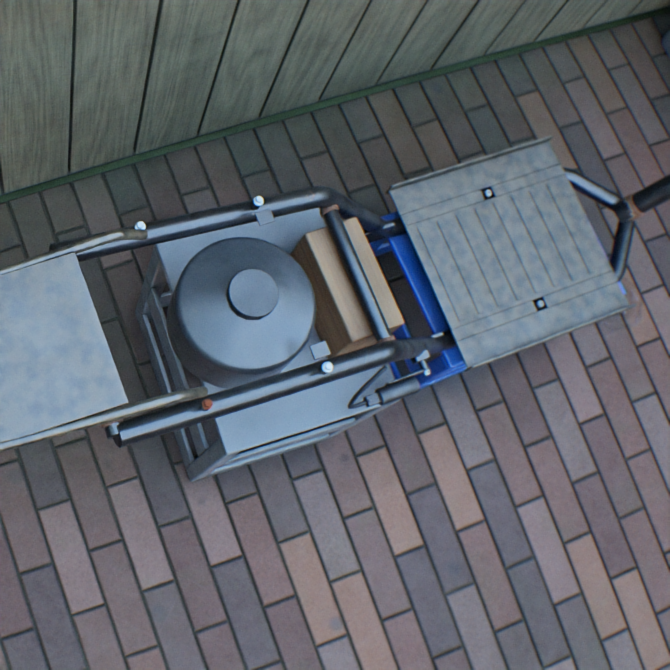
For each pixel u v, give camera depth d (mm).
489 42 1977
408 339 1364
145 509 1778
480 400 1840
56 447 1818
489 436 1819
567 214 1604
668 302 1904
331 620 1718
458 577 1740
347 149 2000
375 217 1524
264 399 1212
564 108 2038
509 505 1781
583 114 2034
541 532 1764
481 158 1615
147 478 1796
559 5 1900
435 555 1753
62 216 1949
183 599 1736
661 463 1803
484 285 1564
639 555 1749
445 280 1565
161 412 1170
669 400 1841
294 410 1429
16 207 1954
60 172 1919
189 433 1821
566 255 1580
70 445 1813
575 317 1548
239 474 1798
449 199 1611
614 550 1752
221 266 1282
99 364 1119
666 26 2111
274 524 1770
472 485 1796
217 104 1852
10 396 1108
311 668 1693
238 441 1415
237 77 1765
